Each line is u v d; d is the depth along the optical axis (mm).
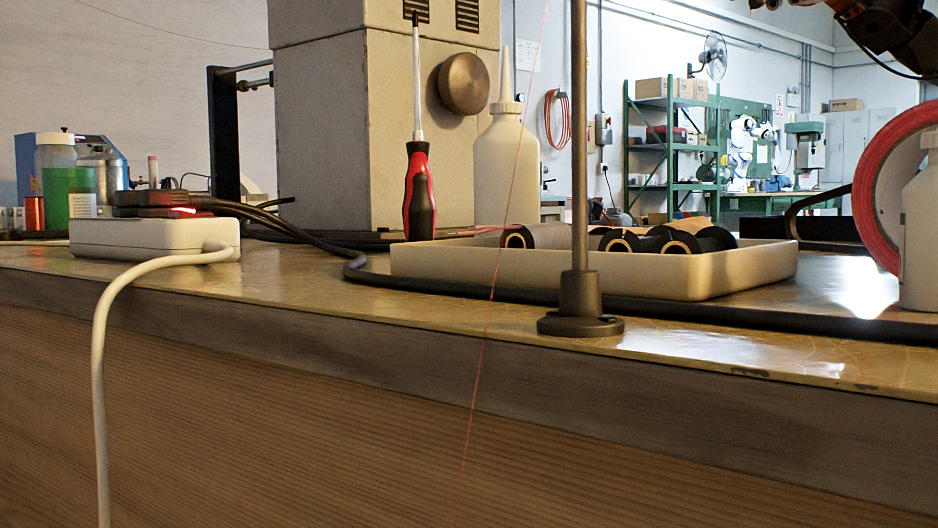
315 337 372
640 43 7030
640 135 7089
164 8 3915
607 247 436
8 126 3438
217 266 611
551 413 279
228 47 4171
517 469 332
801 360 237
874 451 207
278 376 450
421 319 328
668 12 7352
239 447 484
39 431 722
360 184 950
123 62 3782
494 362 296
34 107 3510
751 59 8639
